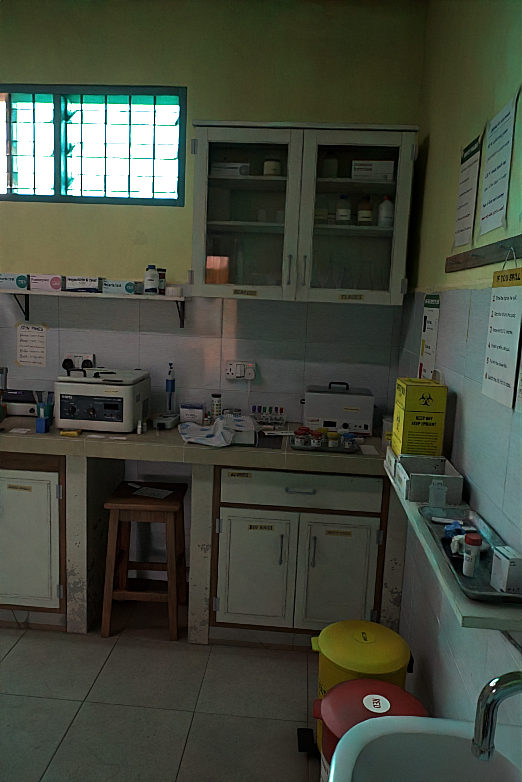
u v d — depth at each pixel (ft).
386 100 8.625
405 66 8.544
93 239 9.245
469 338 5.317
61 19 8.816
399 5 8.434
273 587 7.946
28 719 6.569
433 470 5.594
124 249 9.229
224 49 8.702
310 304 9.094
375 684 5.357
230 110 8.814
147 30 8.741
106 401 7.925
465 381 5.372
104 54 8.836
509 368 4.132
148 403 8.815
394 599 7.838
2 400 8.851
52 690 7.067
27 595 8.244
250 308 9.174
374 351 9.121
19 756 6.039
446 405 5.618
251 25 8.623
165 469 9.649
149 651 7.933
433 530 4.407
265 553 7.886
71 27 8.820
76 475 7.936
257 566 7.921
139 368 9.445
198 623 8.104
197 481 7.817
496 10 5.131
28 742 6.233
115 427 7.970
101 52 8.835
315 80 8.662
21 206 9.260
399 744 2.914
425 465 5.593
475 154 5.506
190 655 7.884
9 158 9.218
